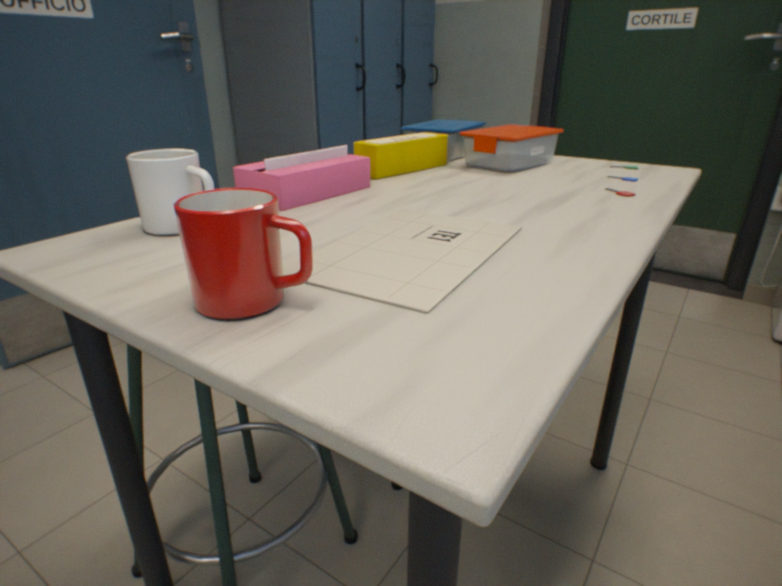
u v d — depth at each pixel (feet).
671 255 7.875
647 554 3.409
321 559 3.379
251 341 1.228
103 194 5.772
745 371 5.433
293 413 1.001
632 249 1.831
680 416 4.742
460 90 8.380
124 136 5.783
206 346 1.207
